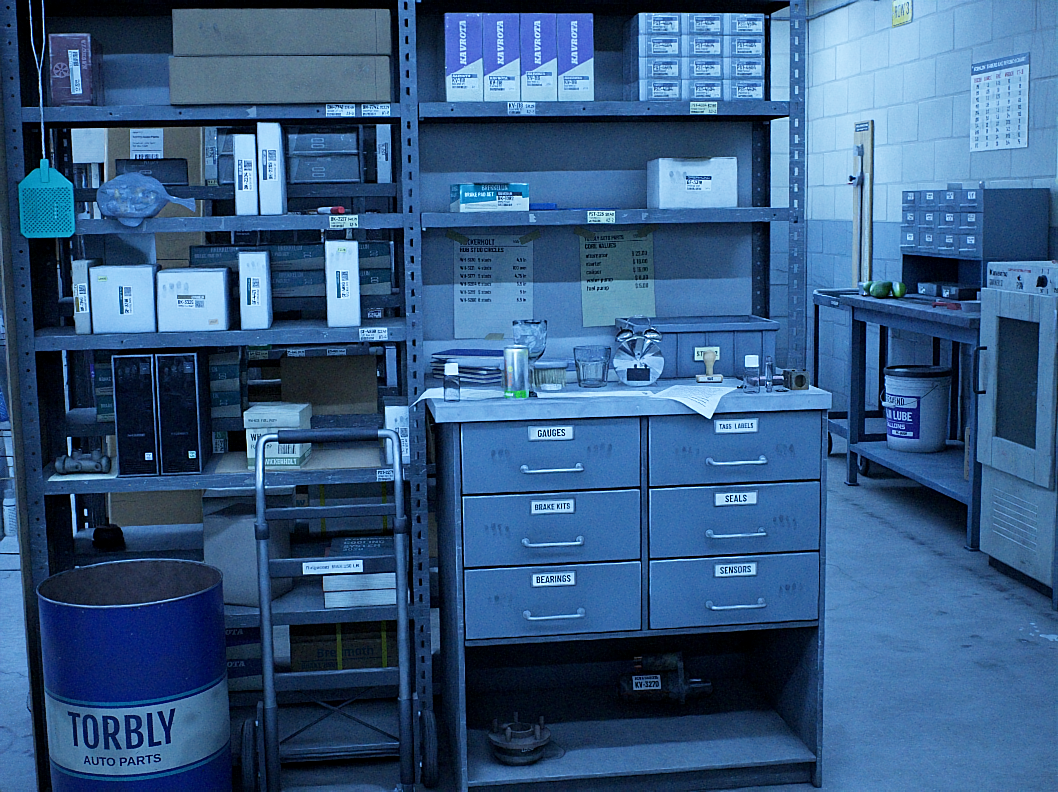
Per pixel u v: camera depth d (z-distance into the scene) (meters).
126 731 2.906
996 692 3.863
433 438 5.015
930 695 3.852
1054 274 4.605
